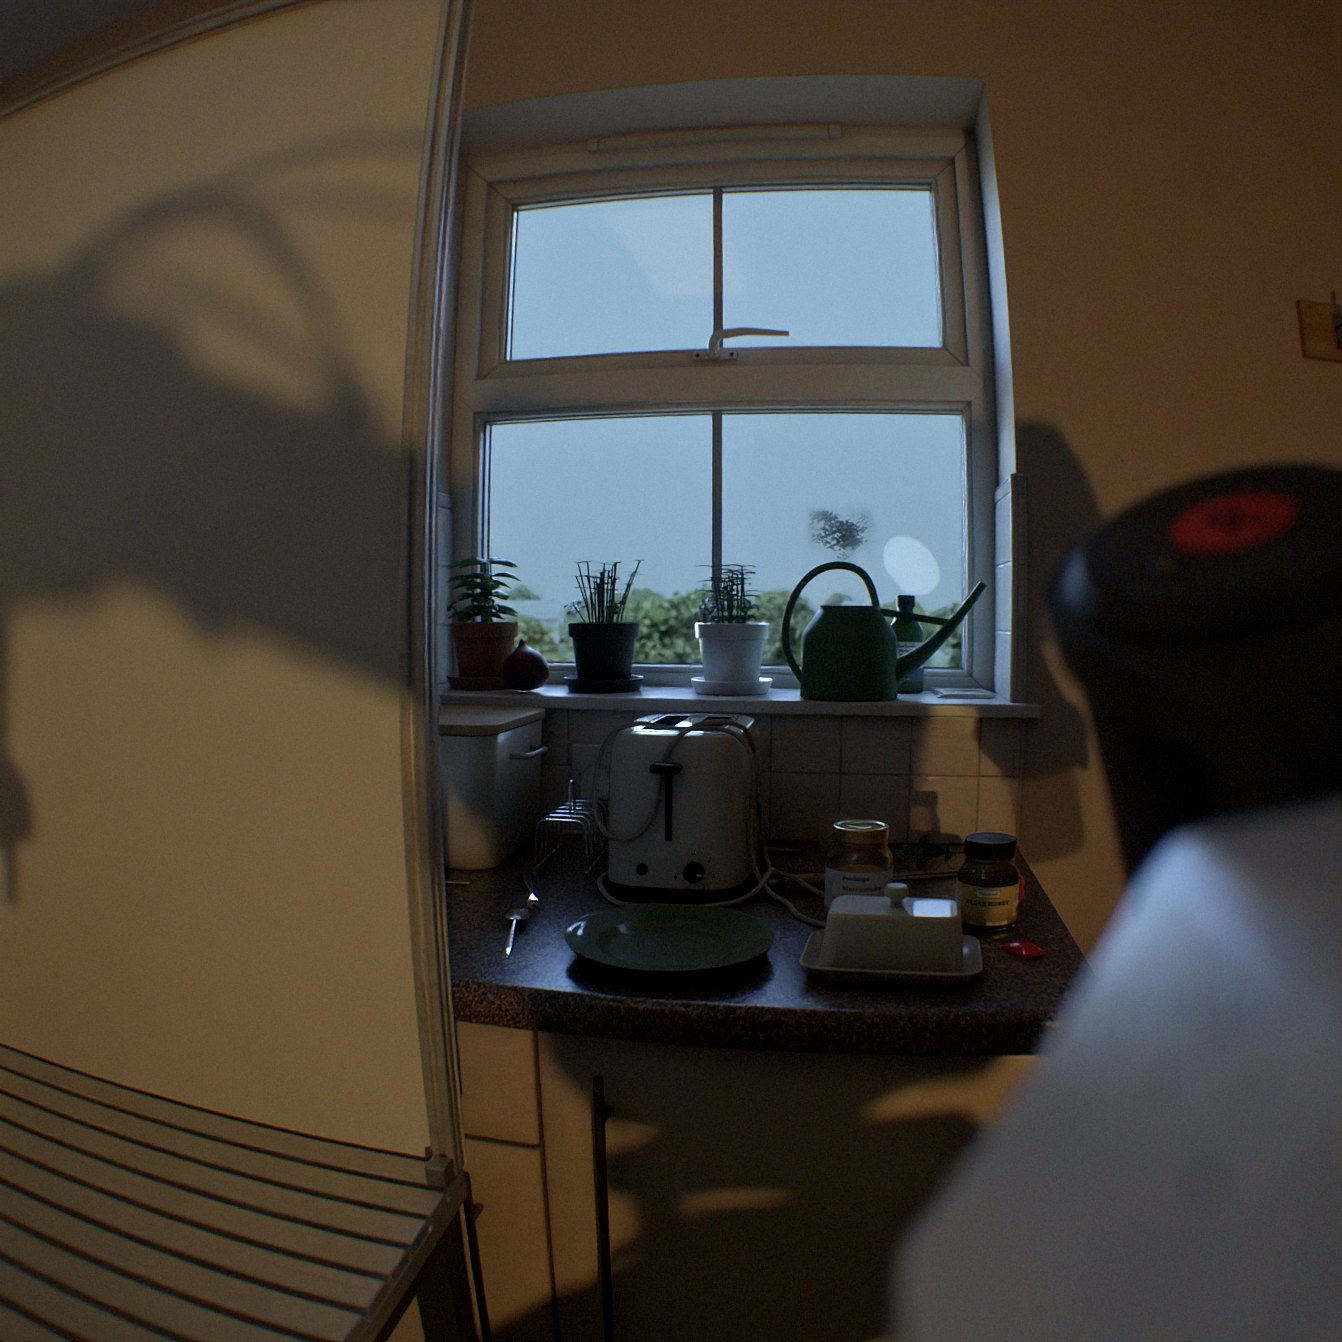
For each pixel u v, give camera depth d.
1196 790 0.179
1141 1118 0.078
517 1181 0.888
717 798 1.109
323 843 0.706
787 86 1.382
